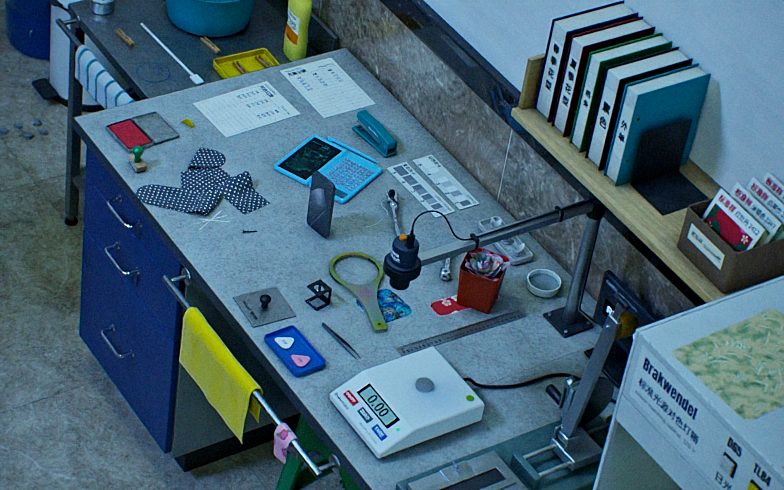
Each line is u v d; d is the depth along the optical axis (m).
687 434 3.487
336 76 4.981
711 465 3.453
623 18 4.048
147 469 4.992
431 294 4.398
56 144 5.937
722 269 3.745
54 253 5.566
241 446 5.062
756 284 3.799
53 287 5.460
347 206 4.596
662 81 3.895
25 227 5.635
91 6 5.200
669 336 3.529
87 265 4.985
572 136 4.061
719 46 3.915
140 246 4.668
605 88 3.927
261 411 4.987
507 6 4.484
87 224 4.912
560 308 4.405
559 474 3.984
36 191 5.761
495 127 4.617
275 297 4.323
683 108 3.945
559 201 4.478
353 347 4.237
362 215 4.578
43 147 5.919
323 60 5.027
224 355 4.223
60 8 5.886
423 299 4.382
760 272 3.780
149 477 4.973
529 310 4.397
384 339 4.268
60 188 5.784
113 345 4.888
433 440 4.056
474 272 4.362
